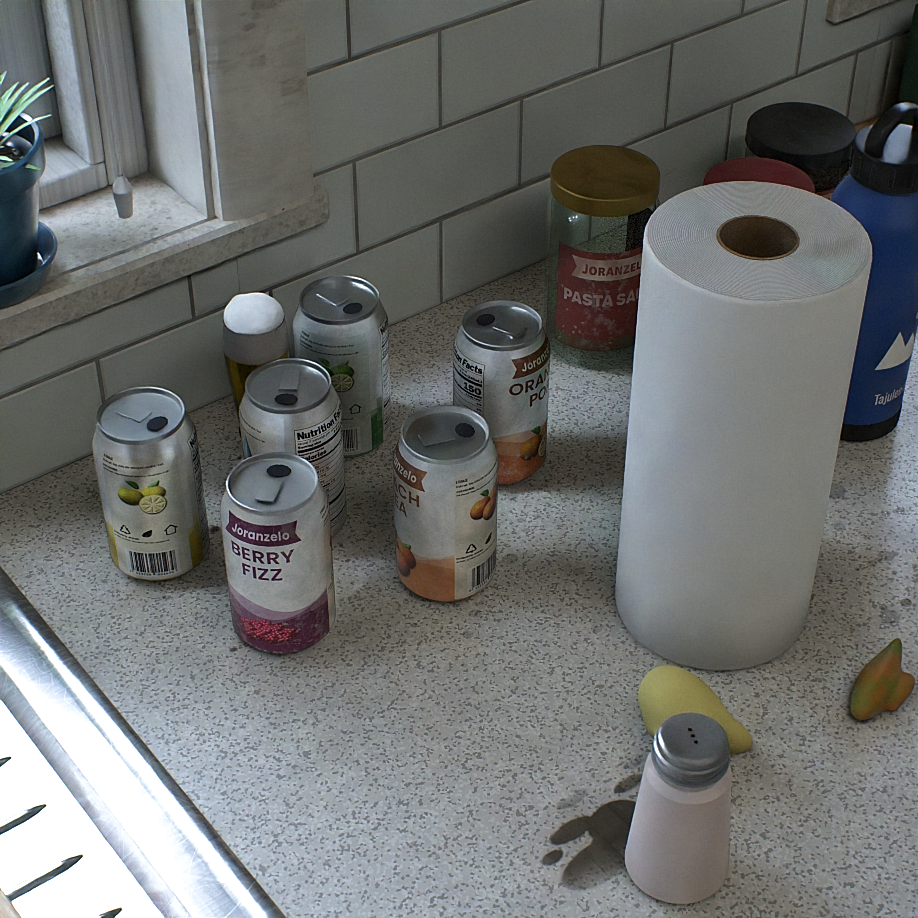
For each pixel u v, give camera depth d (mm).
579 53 1340
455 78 1274
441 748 1036
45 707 1058
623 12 1346
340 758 1030
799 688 1073
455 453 1062
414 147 1284
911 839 984
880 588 1141
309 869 968
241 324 1122
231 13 1114
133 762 1023
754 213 970
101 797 1004
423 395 1301
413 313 1376
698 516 1005
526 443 1192
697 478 989
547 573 1152
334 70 1200
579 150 1279
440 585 1111
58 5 1155
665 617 1067
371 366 1191
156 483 1083
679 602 1053
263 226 1219
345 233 1286
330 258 1290
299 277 1280
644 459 1015
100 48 1073
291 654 1095
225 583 1145
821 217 967
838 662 1090
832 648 1099
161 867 966
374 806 1002
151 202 1226
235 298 1134
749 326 915
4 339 1133
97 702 1059
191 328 1242
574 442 1258
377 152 1264
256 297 1136
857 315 945
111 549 1138
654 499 1021
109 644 1102
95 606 1128
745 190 989
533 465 1211
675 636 1071
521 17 1283
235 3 1112
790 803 1004
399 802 1005
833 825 992
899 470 1233
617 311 1286
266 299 1136
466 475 1059
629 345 1312
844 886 959
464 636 1107
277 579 1043
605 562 1160
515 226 1397
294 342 1196
